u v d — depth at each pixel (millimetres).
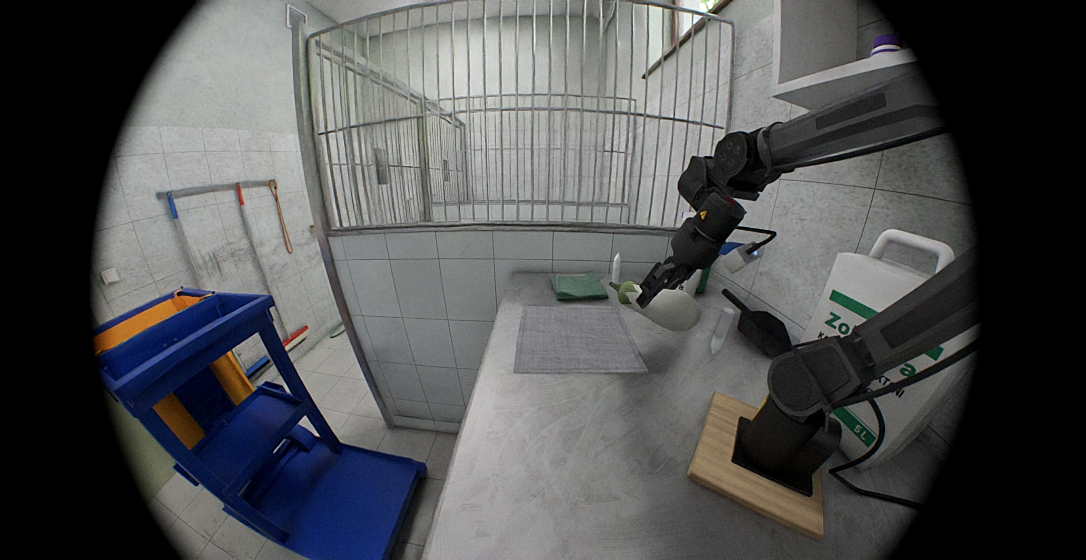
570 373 402
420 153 1572
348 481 858
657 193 1268
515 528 195
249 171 1204
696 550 163
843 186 341
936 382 117
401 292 919
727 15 549
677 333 505
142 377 270
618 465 255
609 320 556
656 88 1164
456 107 2326
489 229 810
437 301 930
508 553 174
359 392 1477
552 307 611
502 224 825
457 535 186
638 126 1463
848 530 132
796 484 183
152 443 726
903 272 166
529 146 2484
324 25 1458
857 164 303
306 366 1641
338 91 1867
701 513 194
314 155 717
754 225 614
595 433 297
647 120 1316
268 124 1270
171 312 610
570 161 2537
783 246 515
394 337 1010
